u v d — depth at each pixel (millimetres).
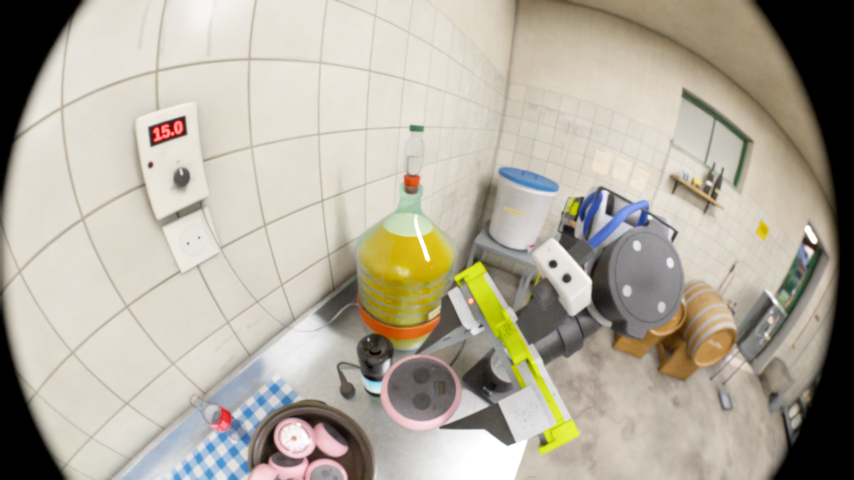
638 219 148
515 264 2311
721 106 536
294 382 458
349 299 687
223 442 280
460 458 358
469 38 772
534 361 146
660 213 1320
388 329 516
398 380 191
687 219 1164
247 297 390
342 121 454
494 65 1170
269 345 448
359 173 574
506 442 129
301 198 444
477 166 1543
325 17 278
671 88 817
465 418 159
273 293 452
